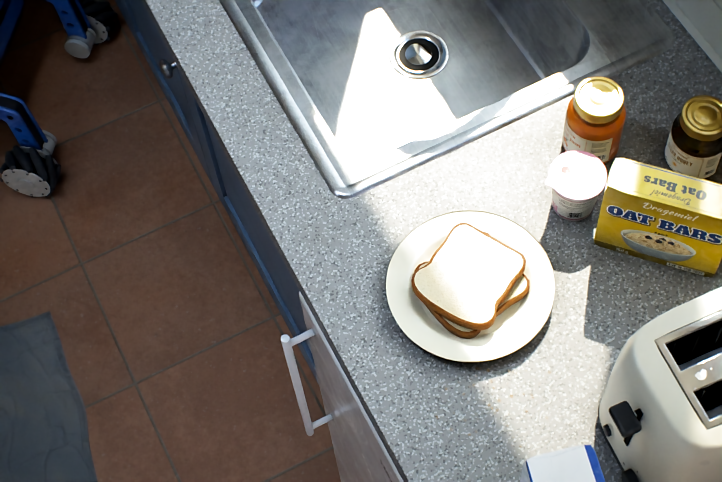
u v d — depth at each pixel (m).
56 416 2.428
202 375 2.454
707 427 1.199
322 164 1.590
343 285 1.510
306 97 1.643
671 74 1.632
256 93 1.654
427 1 1.929
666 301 1.476
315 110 1.633
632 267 1.500
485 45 1.882
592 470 1.203
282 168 1.595
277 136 1.619
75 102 2.789
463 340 1.452
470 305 1.449
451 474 1.389
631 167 1.410
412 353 1.462
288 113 1.632
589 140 1.516
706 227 1.396
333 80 1.866
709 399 1.267
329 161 1.593
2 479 2.372
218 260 2.576
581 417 1.413
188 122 2.378
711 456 1.200
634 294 1.482
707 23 1.632
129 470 2.368
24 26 2.903
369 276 1.514
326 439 2.376
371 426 1.496
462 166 1.582
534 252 1.499
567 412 1.416
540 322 1.454
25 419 2.429
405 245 1.513
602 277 1.496
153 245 2.601
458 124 1.610
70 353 2.493
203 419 2.410
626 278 1.493
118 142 2.731
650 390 1.224
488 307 1.446
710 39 1.643
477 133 1.599
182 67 1.682
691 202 1.384
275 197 1.575
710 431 1.198
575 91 1.500
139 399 2.437
